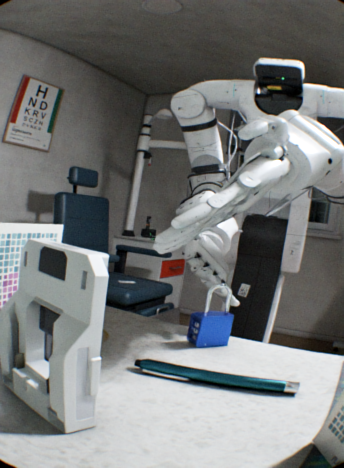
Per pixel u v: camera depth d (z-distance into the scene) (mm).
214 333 379
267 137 293
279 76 806
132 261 2629
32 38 2115
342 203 691
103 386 254
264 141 377
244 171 303
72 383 172
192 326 385
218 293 442
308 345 2641
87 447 159
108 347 344
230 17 1735
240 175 293
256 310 858
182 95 902
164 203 3494
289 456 155
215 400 249
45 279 204
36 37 2105
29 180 2549
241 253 887
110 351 334
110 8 1691
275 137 289
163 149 3512
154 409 226
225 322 383
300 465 137
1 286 258
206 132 946
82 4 1588
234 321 870
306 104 797
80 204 2179
